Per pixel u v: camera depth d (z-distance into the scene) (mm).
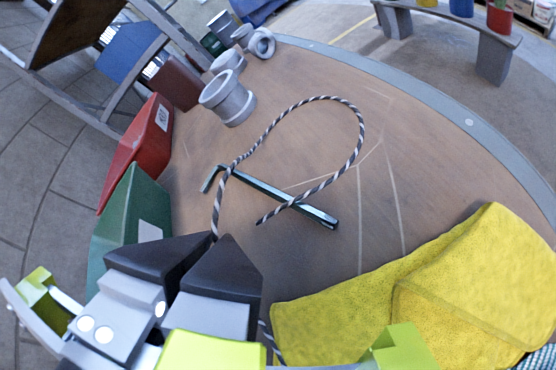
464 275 62
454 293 62
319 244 130
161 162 318
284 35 315
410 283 74
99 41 669
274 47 288
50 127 362
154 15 359
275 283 134
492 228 60
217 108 223
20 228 179
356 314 89
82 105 429
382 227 112
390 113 139
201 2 2758
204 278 54
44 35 179
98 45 671
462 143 99
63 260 266
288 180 167
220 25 2583
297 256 135
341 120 163
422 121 122
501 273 53
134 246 62
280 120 206
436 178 104
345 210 130
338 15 1865
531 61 450
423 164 112
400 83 144
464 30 871
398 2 885
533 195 57
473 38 808
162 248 68
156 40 421
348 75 182
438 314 69
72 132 458
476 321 51
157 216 219
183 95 357
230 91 210
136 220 181
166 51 2508
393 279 88
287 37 303
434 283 67
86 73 633
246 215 176
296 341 103
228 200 197
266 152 196
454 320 63
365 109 154
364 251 112
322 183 139
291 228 147
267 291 134
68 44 375
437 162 106
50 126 363
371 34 1401
